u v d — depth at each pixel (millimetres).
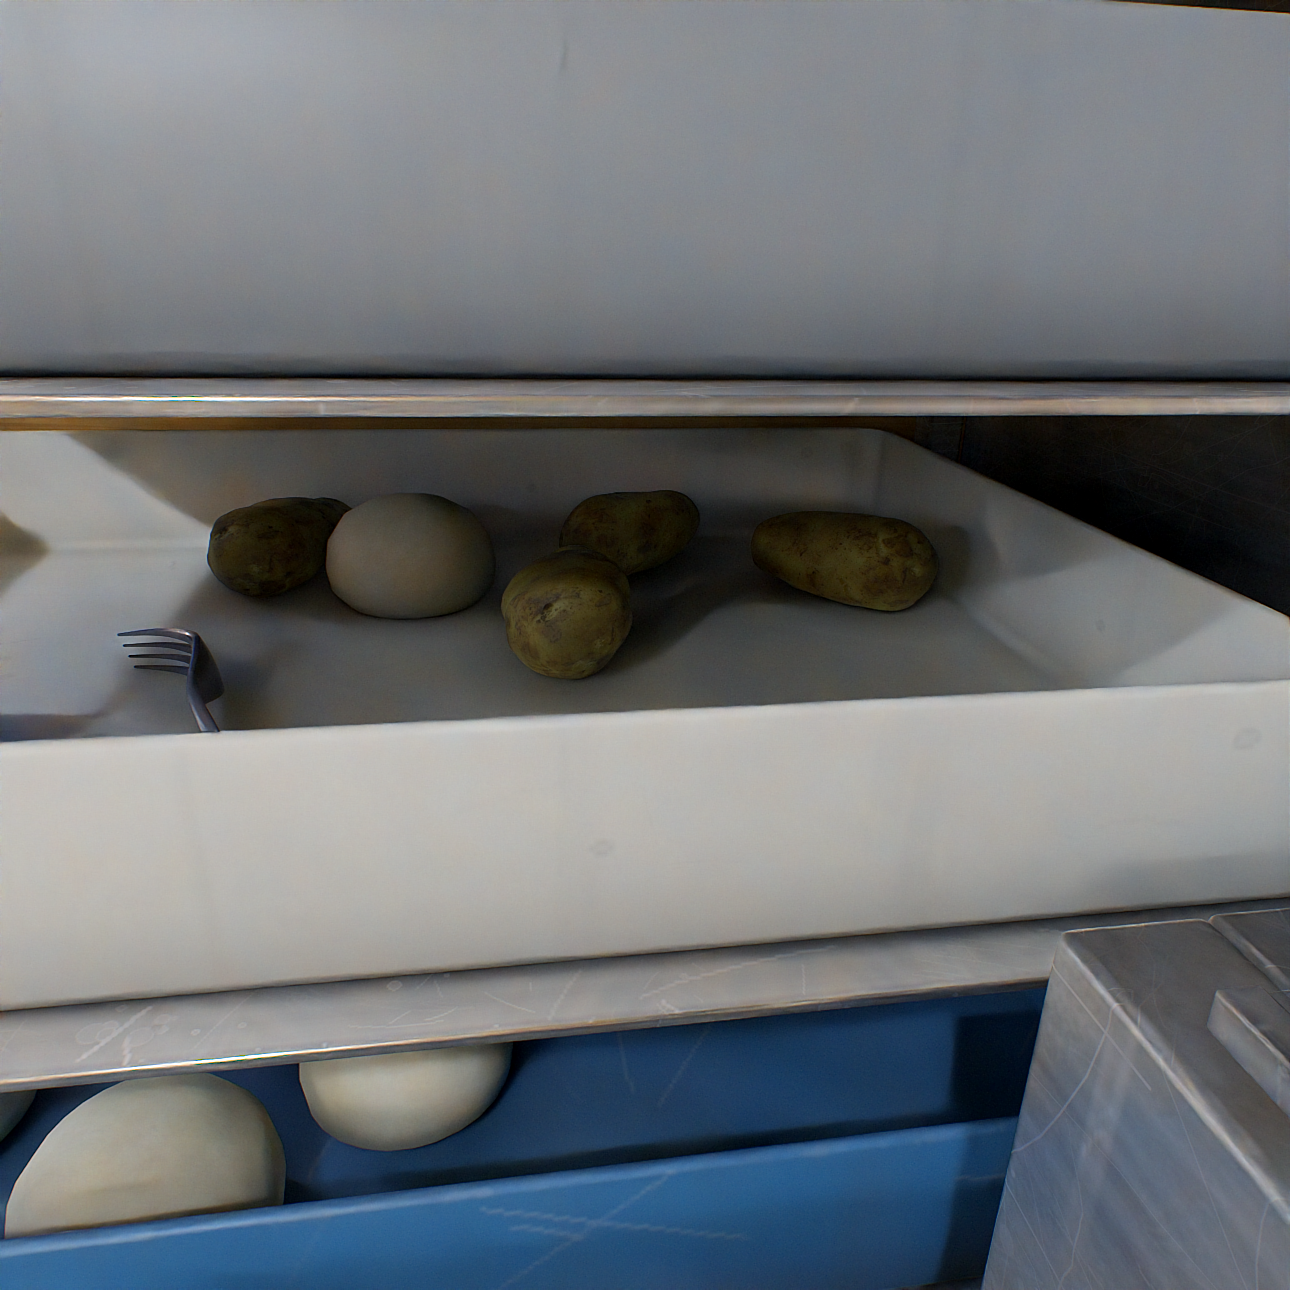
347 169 185
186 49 174
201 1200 315
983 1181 324
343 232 189
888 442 625
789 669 445
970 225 207
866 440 642
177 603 507
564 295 200
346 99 181
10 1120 377
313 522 513
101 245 184
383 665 439
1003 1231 209
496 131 187
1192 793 276
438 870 246
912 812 263
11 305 185
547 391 193
